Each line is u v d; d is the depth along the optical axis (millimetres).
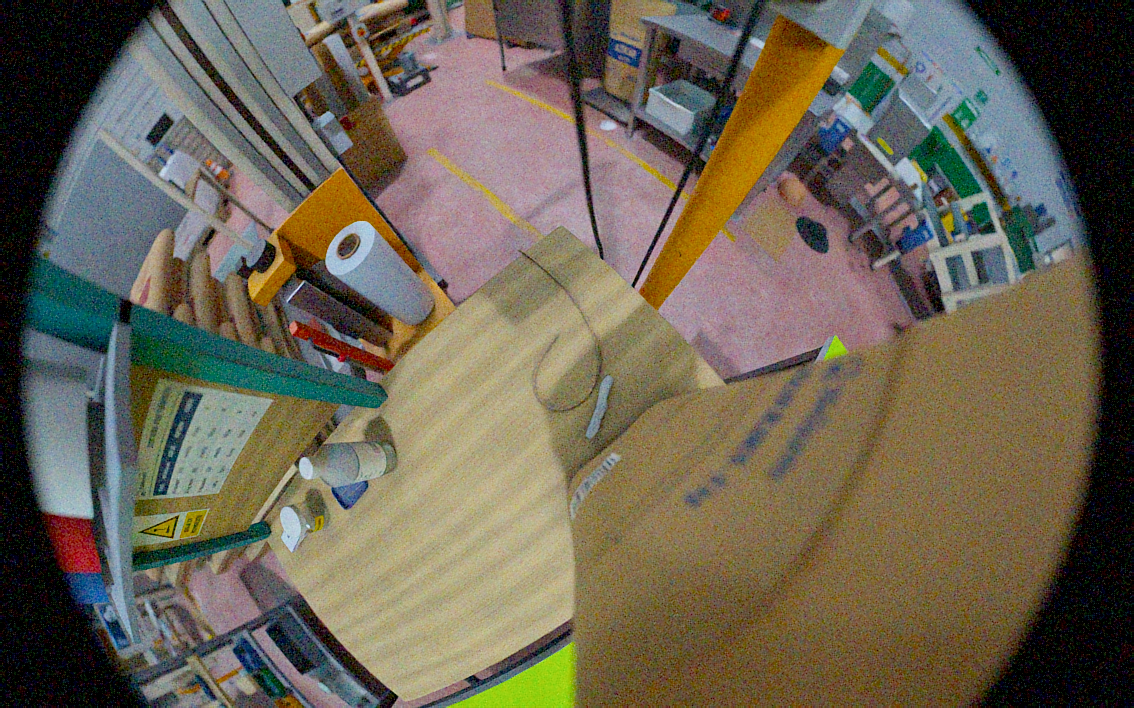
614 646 83
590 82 1769
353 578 362
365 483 390
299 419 300
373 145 1329
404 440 414
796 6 69
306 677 852
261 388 198
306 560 363
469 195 1505
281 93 321
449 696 390
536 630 353
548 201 1488
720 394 204
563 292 458
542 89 1742
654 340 443
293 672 844
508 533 388
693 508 127
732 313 1361
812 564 57
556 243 476
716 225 422
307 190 608
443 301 1223
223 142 282
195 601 824
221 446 193
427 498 397
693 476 147
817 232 1395
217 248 1553
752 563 77
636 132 1622
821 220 1514
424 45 2103
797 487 89
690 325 1347
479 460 409
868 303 1391
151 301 369
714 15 800
